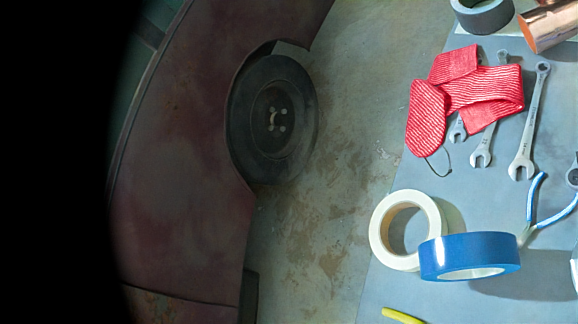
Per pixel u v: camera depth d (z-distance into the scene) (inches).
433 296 19.30
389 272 20.15
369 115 66.13
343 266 56.71
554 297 18.32
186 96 33.51
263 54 59.24
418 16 73.23
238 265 45.47
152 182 28.72
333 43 75.98
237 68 42.45
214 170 40.32
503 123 22.15
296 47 79.04
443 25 70.81
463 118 22.33
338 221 59.71
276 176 55.61
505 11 23.63
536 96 22.10
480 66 23.48
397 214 21.29
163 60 28.46
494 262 15.38
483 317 18.52
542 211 19.97
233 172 44.45
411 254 19.30
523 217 20.02
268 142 54.87
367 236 57.83
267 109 53.22
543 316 18.08
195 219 36.60
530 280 18.82
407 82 67.13
